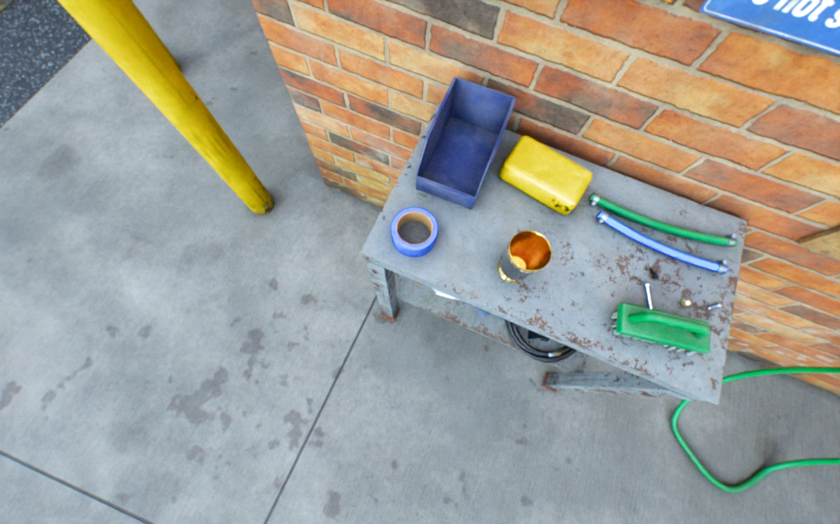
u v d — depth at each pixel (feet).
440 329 5.032
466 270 2.546
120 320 4.841
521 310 2.478
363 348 4.897
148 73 2.955
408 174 2.759
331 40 2.929
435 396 4.756
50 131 5.649
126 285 4.988
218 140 3.877
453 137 2.869
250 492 4.312
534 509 4.413
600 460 4.622
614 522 4.420
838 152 2.160
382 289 3.459
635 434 4.741
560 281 2.558
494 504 4.407
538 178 2.580
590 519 4.414
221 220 5.355
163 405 4.552
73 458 4.336
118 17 2.586
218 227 5.319
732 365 5.092
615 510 4.459
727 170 2.537
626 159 2.796
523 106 2.741
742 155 2.396
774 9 1.591
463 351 4.956
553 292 2.530
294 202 5.508
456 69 2.686
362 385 4.750
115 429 4.447
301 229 5.379
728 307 2.564
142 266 5.080
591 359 5.013
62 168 5.472
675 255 2.603
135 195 5.403
